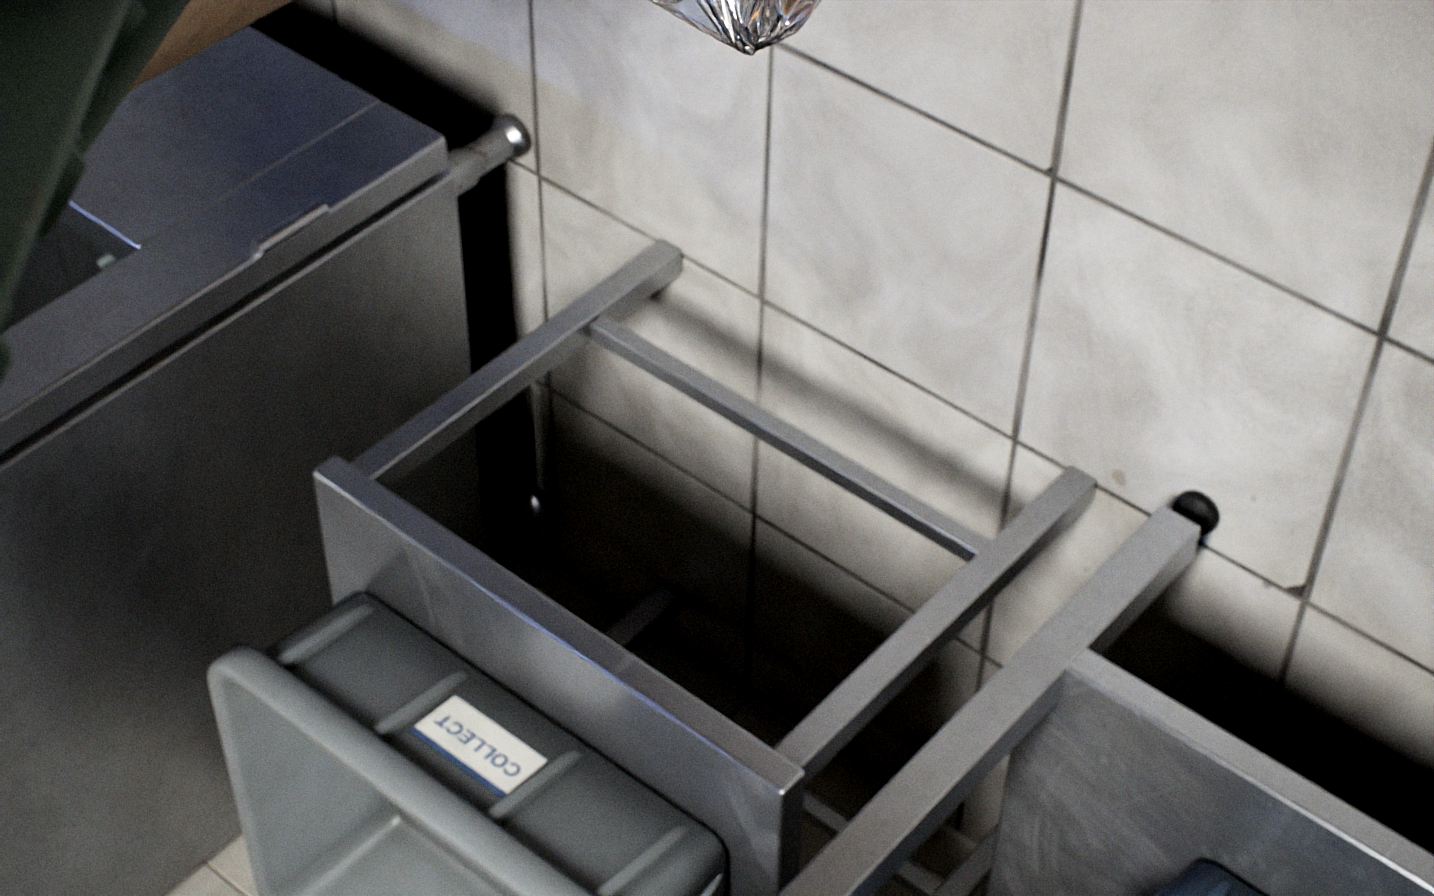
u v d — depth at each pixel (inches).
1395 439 68.87
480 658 77.14
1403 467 69.26
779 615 97.19
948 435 83.03
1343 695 76.44
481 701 76.11
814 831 97.14
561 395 99.54
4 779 81.11
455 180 88.20
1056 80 70.21
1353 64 62.60
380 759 73.09
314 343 83.38
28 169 2.13
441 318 88.91
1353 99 63.23
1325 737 78.17
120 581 81.03
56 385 74.03
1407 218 64.17
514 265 96.32
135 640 83.28
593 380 97.03
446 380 91.17
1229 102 66.18
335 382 85.47
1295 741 79.32
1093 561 81.39
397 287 85.74
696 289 88.56
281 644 77.83
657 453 96.89
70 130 2.22
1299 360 69.75
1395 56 61.56
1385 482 70.07
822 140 78.96
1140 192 70.38
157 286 77.54
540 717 75.67
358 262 83.18
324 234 81.10
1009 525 77.18
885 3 73.37
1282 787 66.87
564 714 75.20
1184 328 72.27
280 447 84.69
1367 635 74.26
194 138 83.68
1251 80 65.22
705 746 69.98
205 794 91.48
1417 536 70.38
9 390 73.66
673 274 87.99
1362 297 66.76
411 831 88.65
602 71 85.15
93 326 76.00
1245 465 73.71
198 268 78.26
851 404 85.91
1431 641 72.38
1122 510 78.88
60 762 83.17
